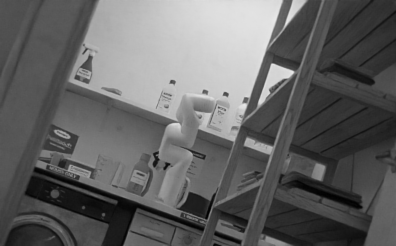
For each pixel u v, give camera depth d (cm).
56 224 428.3
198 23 521.5
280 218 315.0
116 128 505.5
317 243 353.5
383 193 236.3
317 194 267.9
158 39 517.1
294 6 530.2
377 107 258.7
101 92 480.6
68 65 138.0
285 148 253.0
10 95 130.0
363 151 334.5
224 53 520.3
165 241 437.1
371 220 252.4
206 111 440.5
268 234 355.3
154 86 512.2
